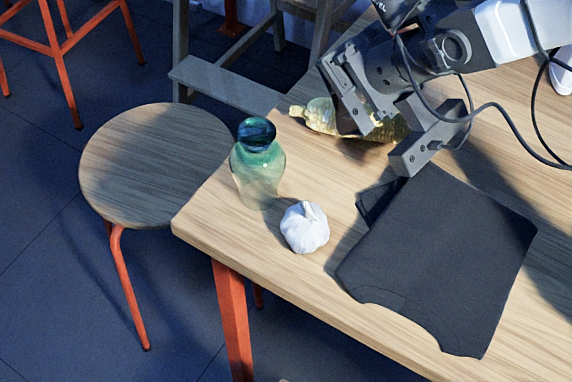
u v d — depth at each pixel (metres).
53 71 2.015
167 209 1.108
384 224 0.703
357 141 0.820
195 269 1.554
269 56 2.059
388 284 0.674
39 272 1.536
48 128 1.851
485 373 0.621
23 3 1.811
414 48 0.620
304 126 0.835
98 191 1.131
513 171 0.792
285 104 0.861
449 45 0.561
